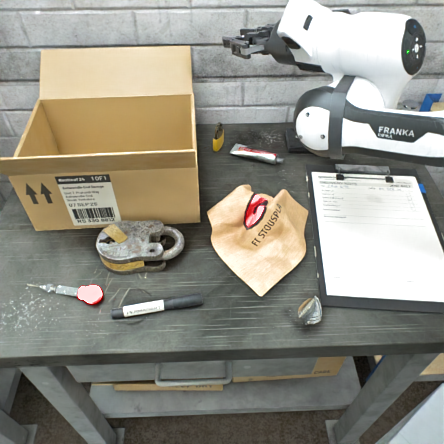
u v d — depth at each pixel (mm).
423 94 969
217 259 701
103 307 637
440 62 910
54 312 631
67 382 826
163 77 806
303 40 602
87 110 809
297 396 1126
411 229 741
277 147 911
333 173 844
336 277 670
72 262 696
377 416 1017
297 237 692
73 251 712
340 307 636
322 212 769
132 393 1130
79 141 862
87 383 1345
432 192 814
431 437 576
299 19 589
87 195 686
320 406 1115
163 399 1120
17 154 672
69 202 695
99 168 621
